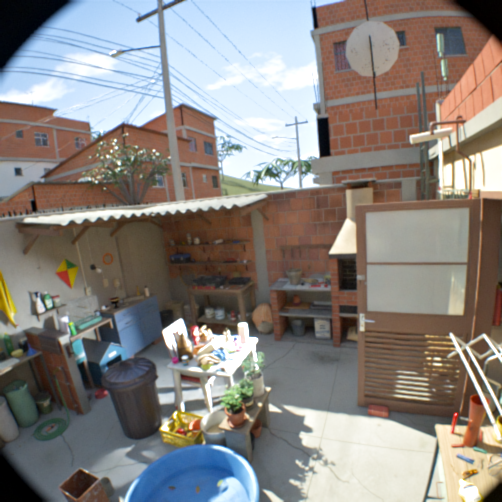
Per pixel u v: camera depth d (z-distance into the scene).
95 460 2.352
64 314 3.585
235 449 2.259
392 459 2.156
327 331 4.206
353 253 3.672
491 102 1.536
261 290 4.914
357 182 3.801
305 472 2.152
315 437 2.511
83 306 3.864
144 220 4.001
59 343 2.801
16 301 3.001
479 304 2.217
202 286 4.667
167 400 3.224
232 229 4.855
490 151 1.831
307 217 4.345
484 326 2.236
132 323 4.176
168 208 4.417
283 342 4.379
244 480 2.039
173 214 4.035
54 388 3.103
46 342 2.866
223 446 2.344
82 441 2.587
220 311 4.850
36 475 2.081
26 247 3.034
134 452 2.460
